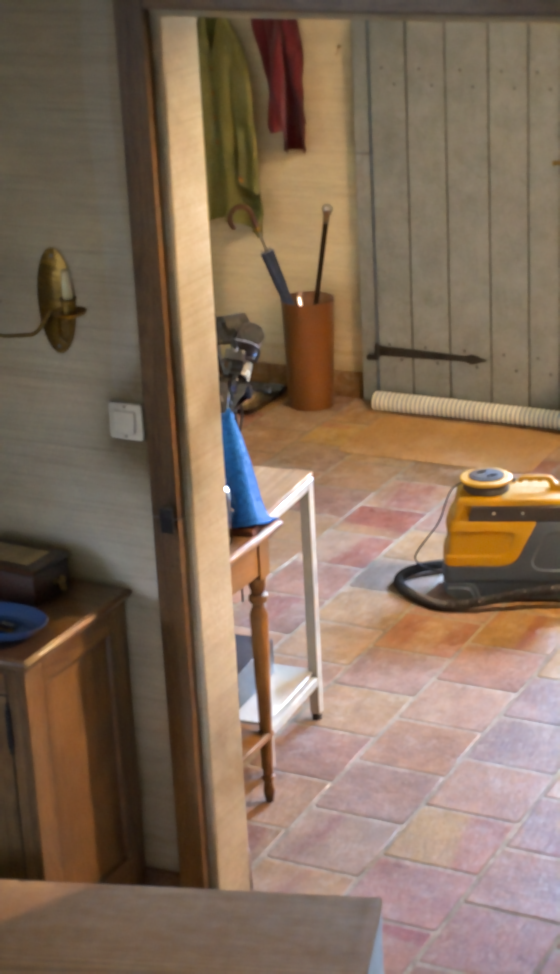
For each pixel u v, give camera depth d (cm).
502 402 788.9
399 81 762.8
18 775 423.5
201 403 428.0
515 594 616.8
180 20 401.3
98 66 403.8
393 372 806.2
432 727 551.3
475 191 764.0
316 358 799.5
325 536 683.8
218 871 462.3
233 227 784.8
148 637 447.7
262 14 383.8
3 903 332.2
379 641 604.0
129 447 432.3
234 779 463.5
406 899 472.0
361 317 805.5
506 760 532.2
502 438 765.0
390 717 558.0
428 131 764.3
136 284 413.7
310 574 542.4
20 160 419.9
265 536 485.0
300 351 798.6
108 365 427.5
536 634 603.4
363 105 773.9
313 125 789.7
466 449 755.7
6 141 419.9
